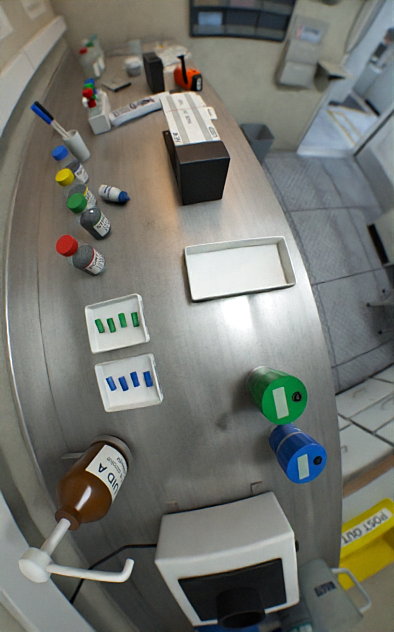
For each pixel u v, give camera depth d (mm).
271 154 1414
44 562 73
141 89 407
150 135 369
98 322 294
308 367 299
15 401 212
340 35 411
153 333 307
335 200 1355
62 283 318
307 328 308
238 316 311
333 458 273
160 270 321
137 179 349
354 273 1262
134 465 275
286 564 154
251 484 267
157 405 291
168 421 287
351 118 1585
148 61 303
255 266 320
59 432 272
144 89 407
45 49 245
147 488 268
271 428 280
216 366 300
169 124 249
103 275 320
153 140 366
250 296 315
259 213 338
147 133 371
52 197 346
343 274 1259
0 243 240
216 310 312
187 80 370
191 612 135
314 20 367
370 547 329
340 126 1536
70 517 130
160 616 199
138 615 164
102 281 318
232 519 219
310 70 637
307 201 1344
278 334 307
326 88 775
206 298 289
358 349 1181
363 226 1325
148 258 324
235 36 503
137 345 304
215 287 314
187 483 271
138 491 267
